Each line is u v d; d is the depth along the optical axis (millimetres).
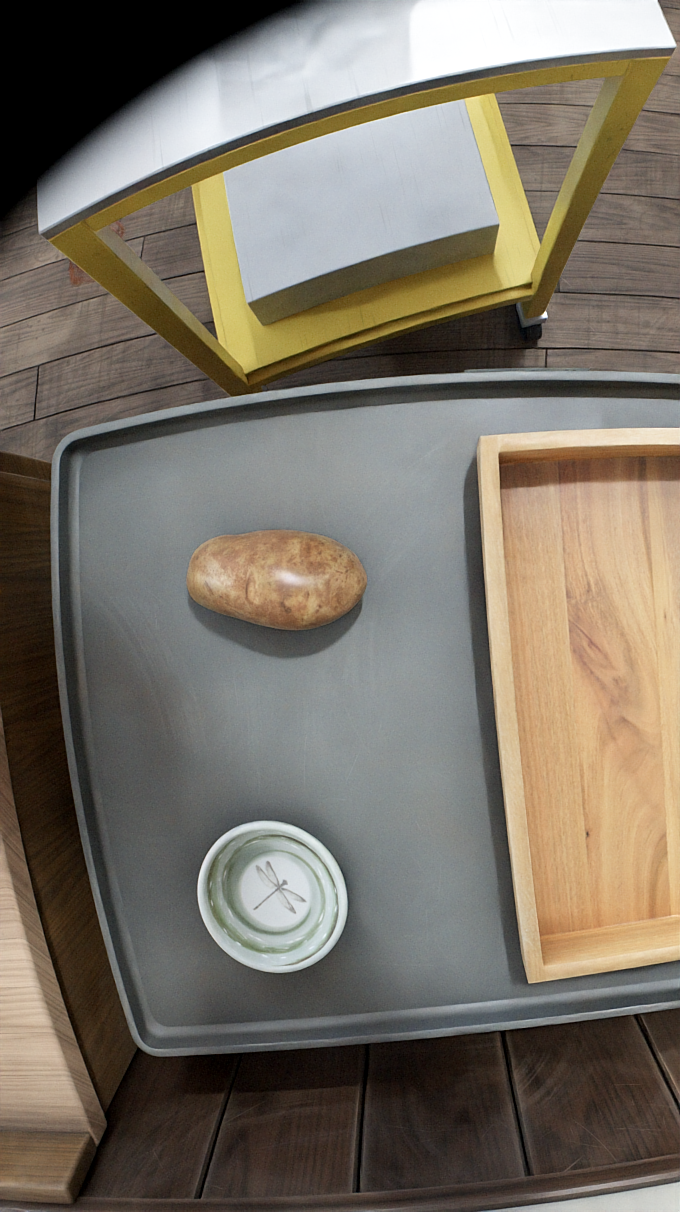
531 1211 424
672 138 997
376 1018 509
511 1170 457
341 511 412
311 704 441
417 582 438
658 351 1136
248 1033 483
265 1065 543
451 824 487
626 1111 517
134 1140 438
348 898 482
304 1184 426
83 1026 444
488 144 768
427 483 422
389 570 431
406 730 463
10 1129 391
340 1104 507
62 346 833
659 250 1069
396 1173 446
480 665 463
